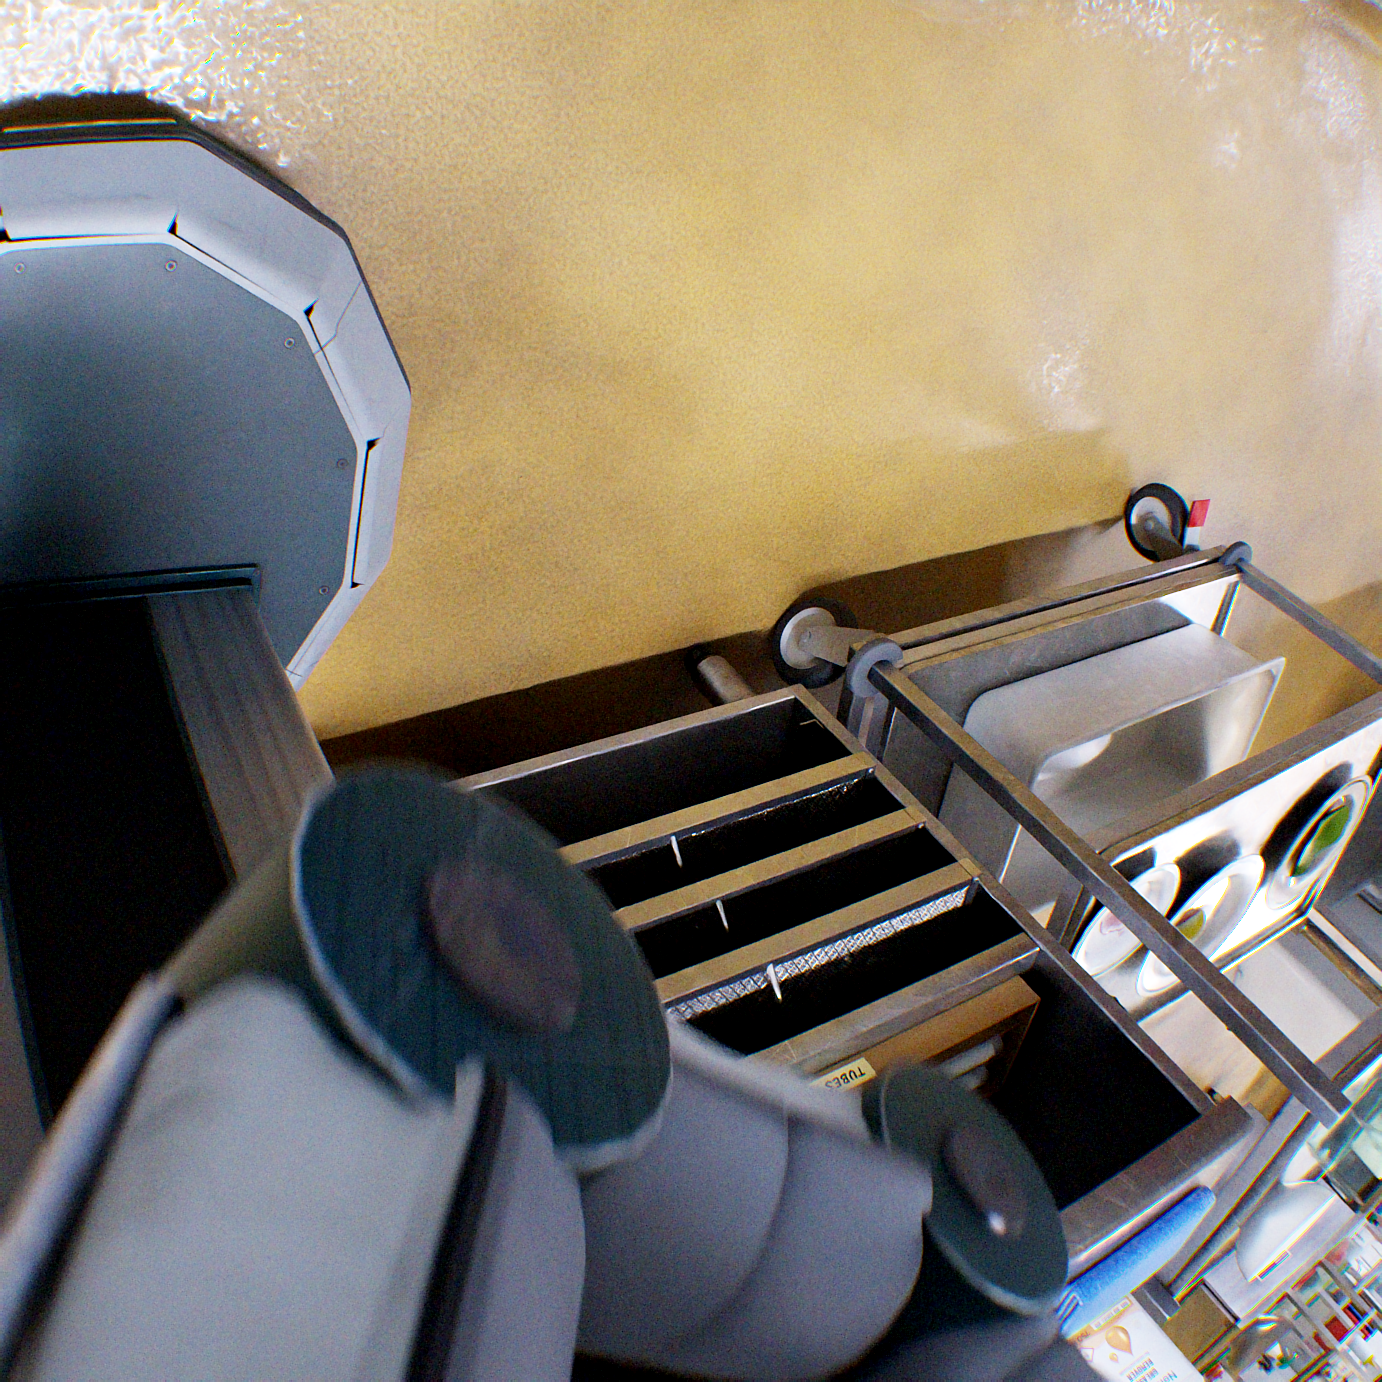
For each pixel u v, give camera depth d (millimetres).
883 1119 52
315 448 846
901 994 1064
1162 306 1613
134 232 687
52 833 602
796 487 1461
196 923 580
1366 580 2502
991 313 1457
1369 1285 5670
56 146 670
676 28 1042
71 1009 510
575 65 1019
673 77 1073
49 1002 509
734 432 1365
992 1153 56
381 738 1357
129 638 771
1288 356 1848
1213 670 1580
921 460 1543
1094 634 1574
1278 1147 1009
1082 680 1538
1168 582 1631
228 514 839
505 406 1199
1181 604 1654
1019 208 1379
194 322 744
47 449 735
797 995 1118
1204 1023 3729
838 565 1575
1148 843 1189
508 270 1113
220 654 782
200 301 738
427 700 1360
